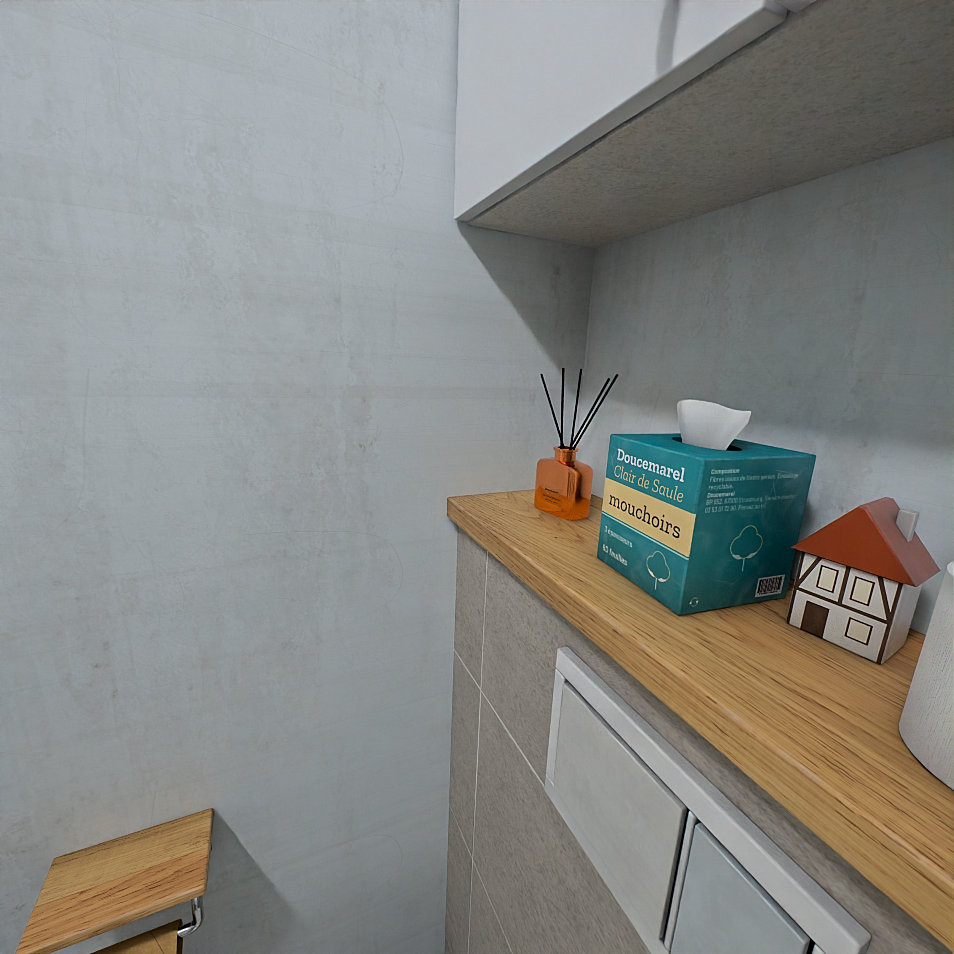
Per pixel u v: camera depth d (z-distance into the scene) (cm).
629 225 54.6
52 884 51.5
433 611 68.7
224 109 45.0
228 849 63.6
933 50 23.7
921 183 33.5
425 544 65.5
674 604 36.1
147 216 44.4
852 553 31.1
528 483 70.5
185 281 46.9
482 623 60.9
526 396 66.8
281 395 53.1
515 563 47.7
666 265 54.6
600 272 65.1
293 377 53.2
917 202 33.8
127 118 42.3
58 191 41.5
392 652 67.3
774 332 43.7
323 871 71.3
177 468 50.4
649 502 38.3
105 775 54.7
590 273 66.5
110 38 40.6
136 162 43.2
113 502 48.7
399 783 73.5
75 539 48.0
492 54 44.8
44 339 43.4
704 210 48.4
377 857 75.2
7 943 54.5
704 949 29.0
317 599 60.6
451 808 77.7
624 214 50.8
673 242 53.5
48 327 43.3
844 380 38.7
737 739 25.5
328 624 62.1
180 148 44.3
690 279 51.8
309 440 55.5
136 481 49.1
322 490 57.6
